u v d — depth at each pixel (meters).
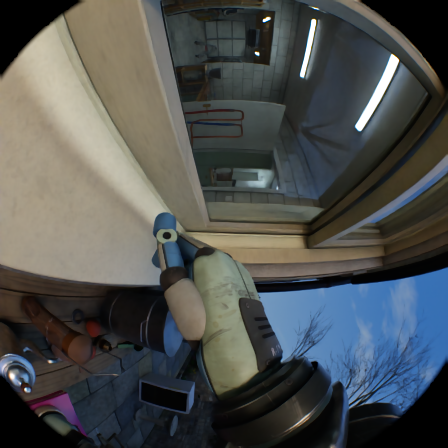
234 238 0.505
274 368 0.050
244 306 0.067
